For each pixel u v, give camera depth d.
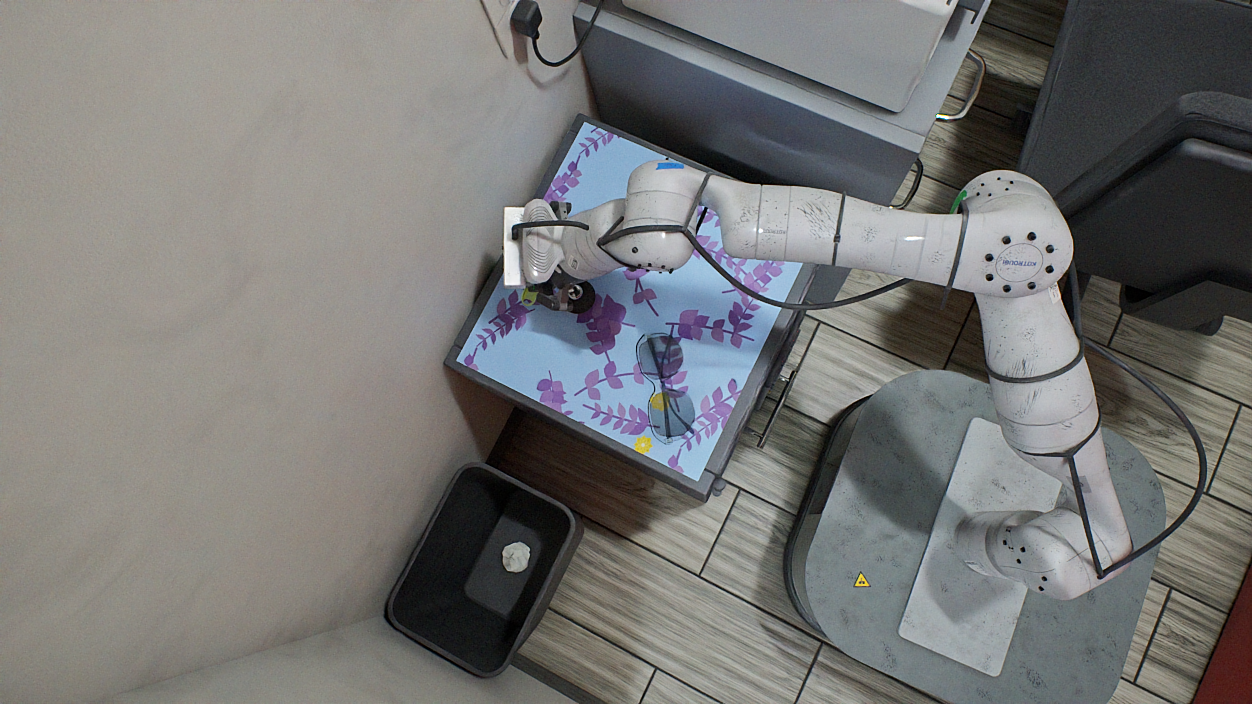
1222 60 1.161
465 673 1.280
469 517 1.442
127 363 0.579
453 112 0.846
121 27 0.461
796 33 0.875
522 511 1.589
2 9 0.399
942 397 1.268
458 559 1.484
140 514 0.665
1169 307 1.060
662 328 1.065
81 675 0.687
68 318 0.515
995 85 1.674
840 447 1.367
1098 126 1.157
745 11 0.881
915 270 0.720
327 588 1.093
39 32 0.421
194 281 0.605
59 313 0.507
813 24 0.847
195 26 0.507
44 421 0.534
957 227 0.691
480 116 0.905
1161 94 1.155
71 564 0.616
